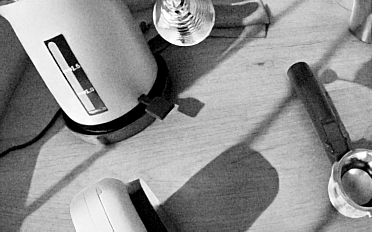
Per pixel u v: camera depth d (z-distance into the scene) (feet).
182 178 0.881
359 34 1.097
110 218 0.424
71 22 0.677
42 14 0.623
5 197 0.964
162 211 0.554
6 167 1.081
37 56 0.742
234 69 1.163
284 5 1.436
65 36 0.694
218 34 1.334
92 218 0.428
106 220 0.422
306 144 0.852
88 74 0.809
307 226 0.675
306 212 0.704
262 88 1.059
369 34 1.042
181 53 1.316
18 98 1.428
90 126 1.000
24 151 1.123
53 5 0.619
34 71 1.581
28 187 0.978
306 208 0.712
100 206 0.442
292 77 0.967
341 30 1.196
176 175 0.893
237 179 0.835
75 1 0.650
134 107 0.999
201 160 0.911
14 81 1.529
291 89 1.022
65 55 0.733
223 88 1.104
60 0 0.621
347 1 1.275
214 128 0.985
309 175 0.778
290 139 0.881
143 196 0.487
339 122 0.871
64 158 1.043
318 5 1.381
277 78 1.076
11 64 1.506
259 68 1.136
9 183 1.012
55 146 1.099
